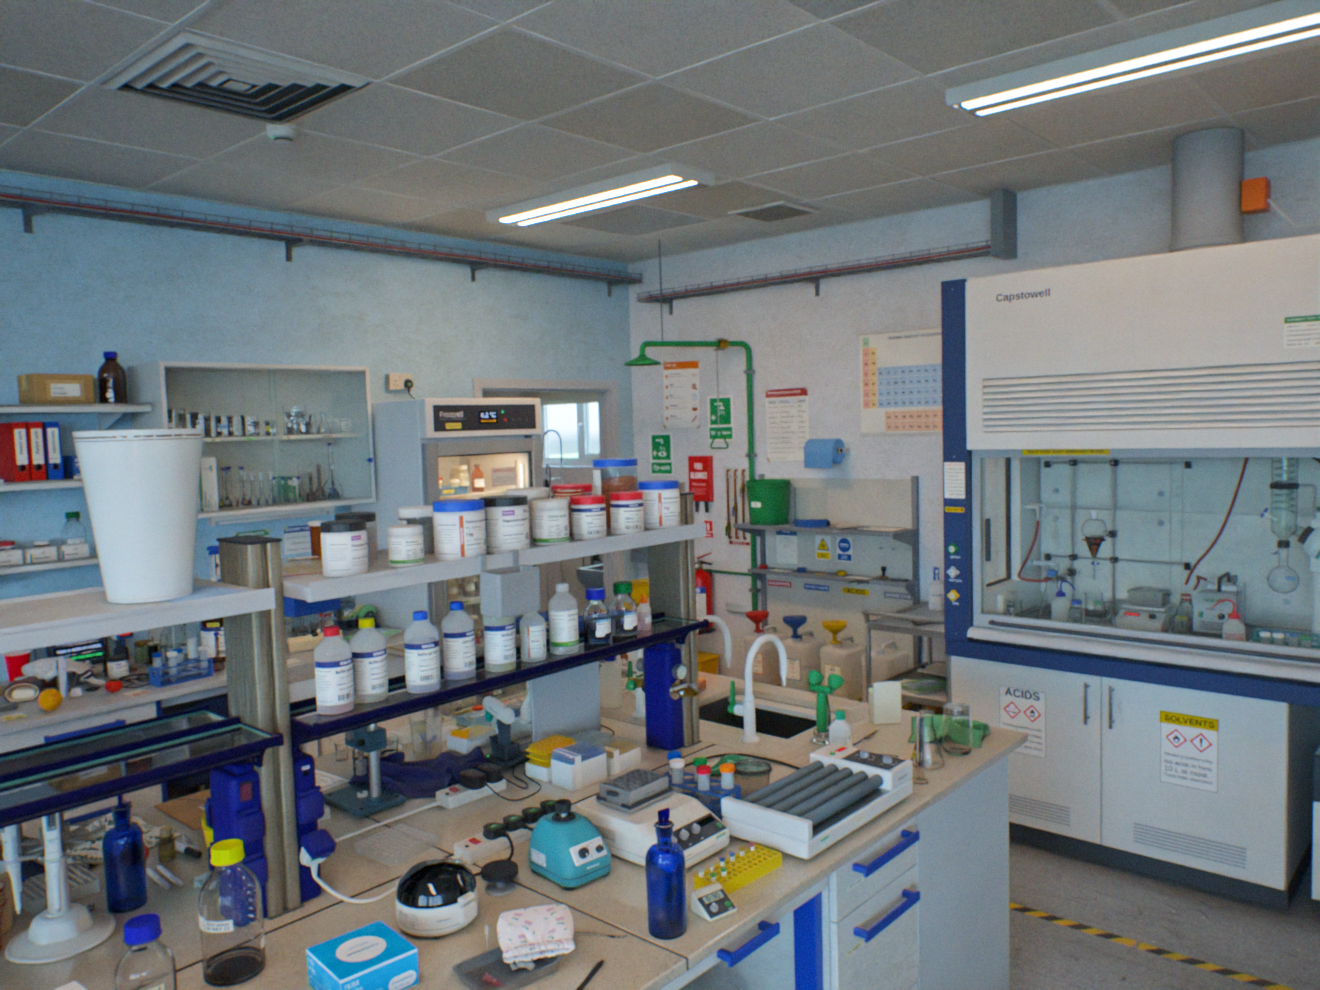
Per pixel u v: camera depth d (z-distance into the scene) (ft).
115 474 5.450
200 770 5.845
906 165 13.728
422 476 14.889
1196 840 12.106
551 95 10.382
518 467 16.591
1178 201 12.675
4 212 12.644
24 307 12.836
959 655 13.813
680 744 9.281
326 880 6.760
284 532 15.587
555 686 9.328
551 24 8.560
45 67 9.187
